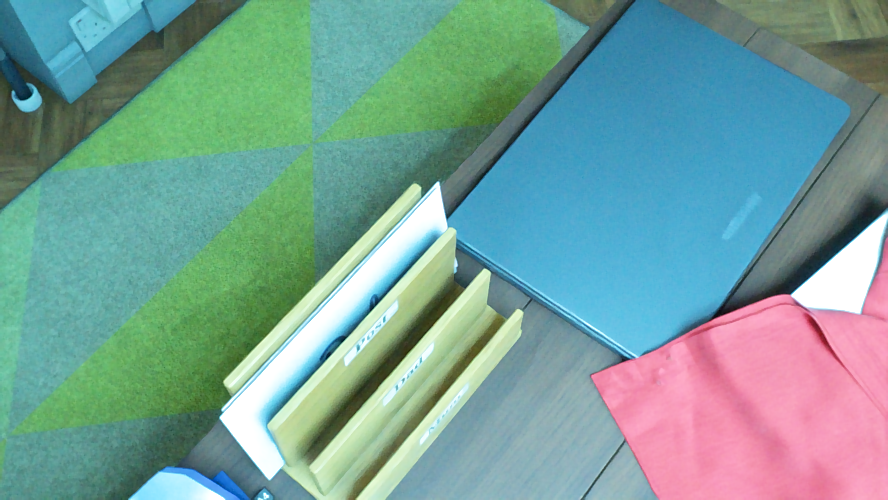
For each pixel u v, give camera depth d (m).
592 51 0.870
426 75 1.900
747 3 2.002
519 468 0.713
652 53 0.870
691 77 0.858
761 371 0.692
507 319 0.713
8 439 1.555
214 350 1.629
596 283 0.763
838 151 0.846
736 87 0.853
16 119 1.851
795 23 1.978
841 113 0.841
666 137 0.828
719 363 0.700
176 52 1.930
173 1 1.937
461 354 0.744
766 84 0.855
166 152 1.812
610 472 0.713
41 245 1.718
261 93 1.877
